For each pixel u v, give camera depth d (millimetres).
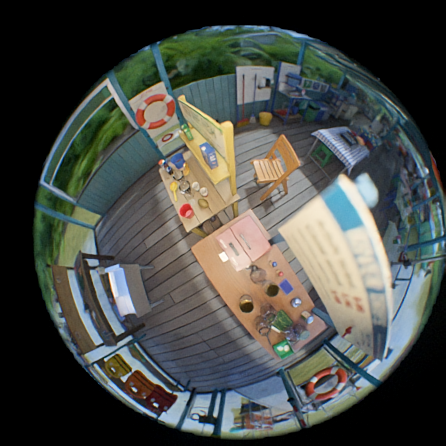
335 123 2416
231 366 1357
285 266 867
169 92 855
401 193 1163
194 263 1693
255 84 1223
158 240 1751
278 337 761
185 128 734
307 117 2148
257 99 1652
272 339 758
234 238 753
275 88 1446
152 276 1649
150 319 1504
